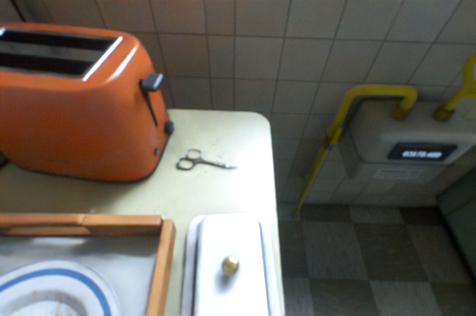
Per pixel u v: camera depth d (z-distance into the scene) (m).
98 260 0.316
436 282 1.024
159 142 0.432
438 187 1.086
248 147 0.482
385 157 0.670
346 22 0.557
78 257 0.318
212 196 0.413
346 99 0.640
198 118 0.529
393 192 1.130
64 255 0.319
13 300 0.275
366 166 0.704
